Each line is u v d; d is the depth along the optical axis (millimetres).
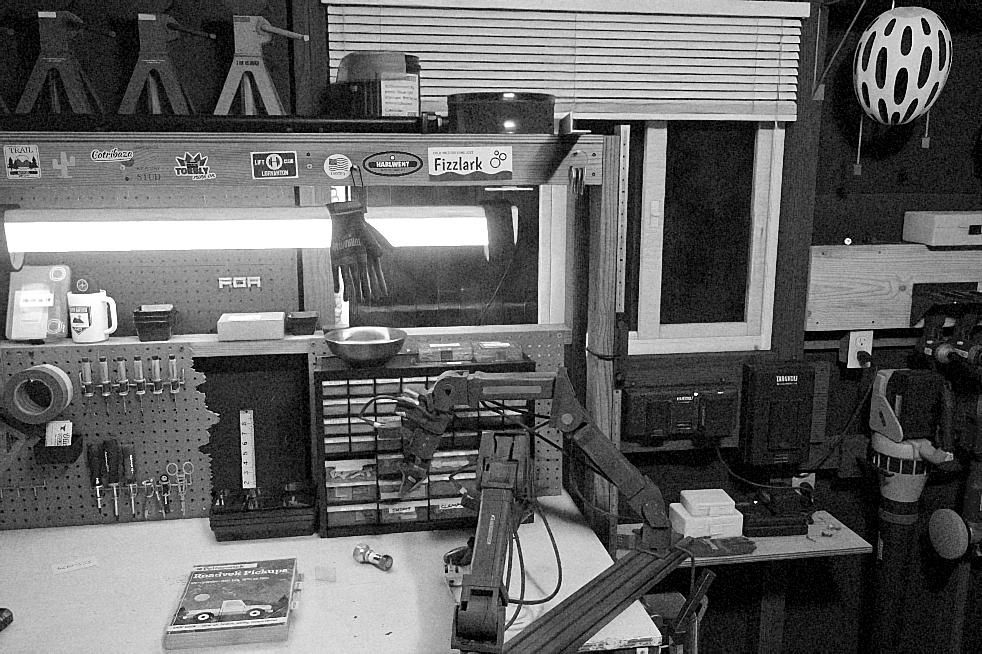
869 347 2500
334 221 1806
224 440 2245
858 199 2505
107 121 1766
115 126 1777
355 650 1583
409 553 1966
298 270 2285
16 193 2050
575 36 2176
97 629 1651
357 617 1695
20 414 1947
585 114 2217
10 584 1822
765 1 2228
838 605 2766
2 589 1801
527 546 2002
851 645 2804
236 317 2123
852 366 2503
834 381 2608
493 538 1480
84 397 2051
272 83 1962
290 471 2387
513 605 1736
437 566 1905
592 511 2087
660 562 1837
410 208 1959
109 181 1757
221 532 2012
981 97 2506
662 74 2245
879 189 2510
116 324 2054
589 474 2104
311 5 2081
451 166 1863
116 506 2094
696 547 2280
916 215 2474
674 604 2384
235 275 2169
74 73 1840
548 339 2210
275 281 2187
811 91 2326
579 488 2312
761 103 2296
